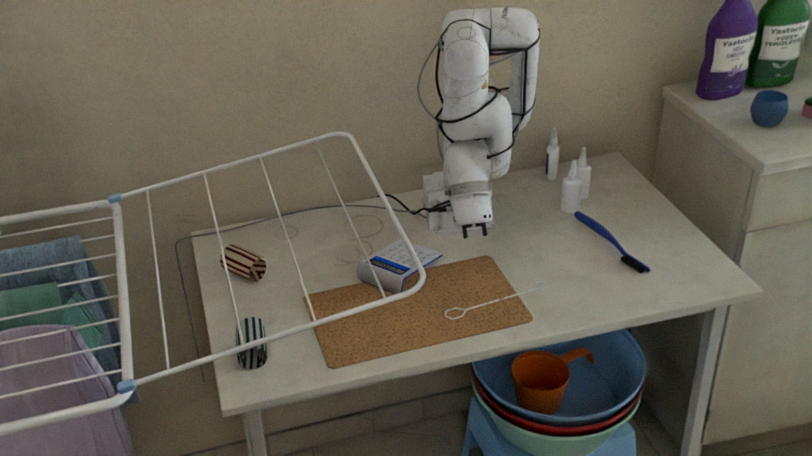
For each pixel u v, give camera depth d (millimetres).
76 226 1898
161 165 1873
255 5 1745
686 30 2038
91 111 1774
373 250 1870
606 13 1960
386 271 1747
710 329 1797
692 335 2196
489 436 2153
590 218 1888
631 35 2007
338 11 1795
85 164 1829
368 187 2037
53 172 1821
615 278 1759
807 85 2046
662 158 2168
